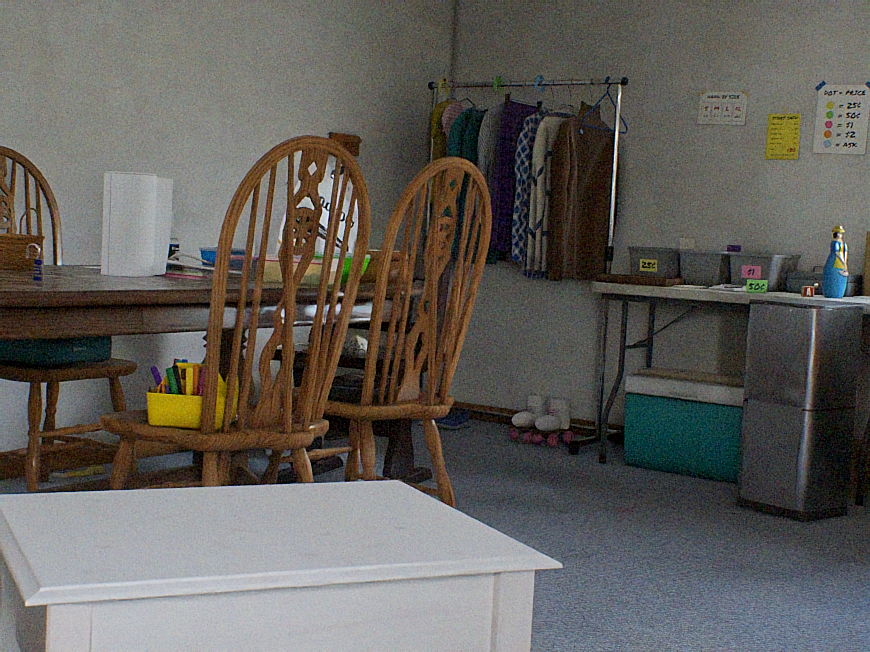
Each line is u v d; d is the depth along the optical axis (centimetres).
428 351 350.2
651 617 321.8
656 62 577.8
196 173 505.7
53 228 437.7
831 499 449.0
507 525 413.7
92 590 152.0
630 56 585.0
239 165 524.7
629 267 588.8
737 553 392.5
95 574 156.7
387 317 377.8
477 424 623.0
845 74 530.3
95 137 464.0
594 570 363.9
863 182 527.6
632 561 376.2
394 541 180.6
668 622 318.4
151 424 295.8
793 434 442.2
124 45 471.1
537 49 612.3
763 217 552.1
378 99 594.6
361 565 167.1
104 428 304.2
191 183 504.0
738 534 418.0
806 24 538.8
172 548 170.7
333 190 296.8
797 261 536.8
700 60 565.9
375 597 170.7
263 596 164.2
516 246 562.1
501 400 630.3
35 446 387.1
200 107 504.4
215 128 512.0
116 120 471.1
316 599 167.3
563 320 609.2
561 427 576.3
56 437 434.6
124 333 296.0
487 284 632.7
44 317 278.0
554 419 569.3
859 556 396.7
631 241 587.8
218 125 513.1
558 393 612.1
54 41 446.0
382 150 600.3
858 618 330.3
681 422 516.0
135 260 352.5
